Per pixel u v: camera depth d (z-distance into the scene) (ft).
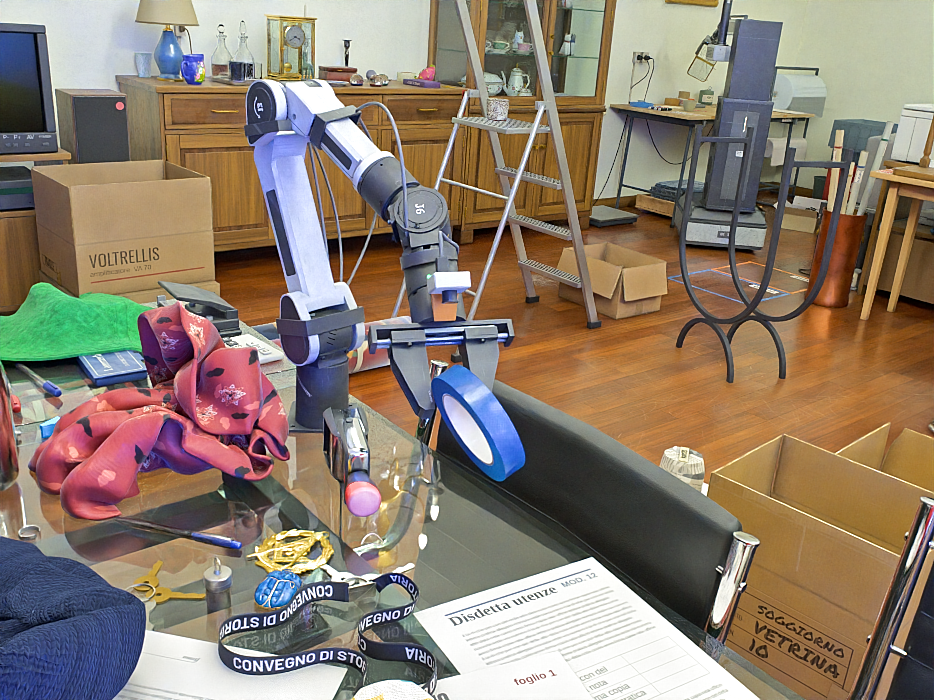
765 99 16.870
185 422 3.303
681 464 6.221
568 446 3.297
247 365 3.373
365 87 14.332
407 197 3.096
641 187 21.964
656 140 21.761
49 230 10.455
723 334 11.335
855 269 15.938
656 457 9.115
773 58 16.606
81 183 10.998
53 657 1.903
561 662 2.486
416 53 16.619
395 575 2.694
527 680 2.410
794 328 13.530
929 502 2.909
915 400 11.095
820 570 5.125
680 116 18.778
